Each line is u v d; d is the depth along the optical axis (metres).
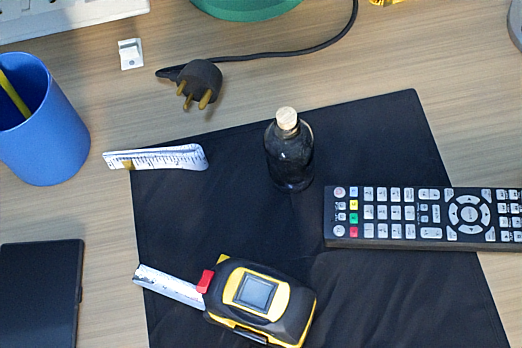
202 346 0.480
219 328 0.485
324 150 0.546
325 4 0.620
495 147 0.533
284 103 0.573
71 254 0.516
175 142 0.564
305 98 0.573
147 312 0.497
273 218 0.523
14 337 0.489
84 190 0.552
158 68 0.604
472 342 0.463
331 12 0.614
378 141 0.545
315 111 0.565
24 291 0.505
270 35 0.609
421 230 0.483
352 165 0.538
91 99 0.595
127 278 0.512
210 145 0.559
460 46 0.583
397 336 0.470
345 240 0.488
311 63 0.589
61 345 0.482
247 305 0.421
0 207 0.552
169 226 0.528
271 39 0.606
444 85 0.565
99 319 0.499
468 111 0.551
